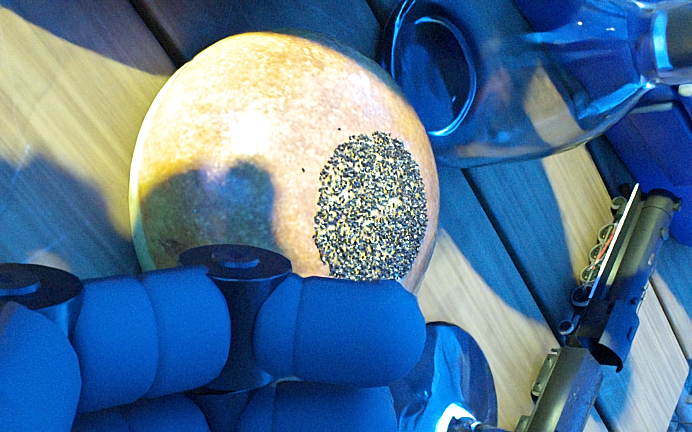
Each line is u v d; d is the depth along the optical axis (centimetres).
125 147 21.9
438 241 30.6
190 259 9.5
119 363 8.3
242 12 24.6
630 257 36.2
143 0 22.5
